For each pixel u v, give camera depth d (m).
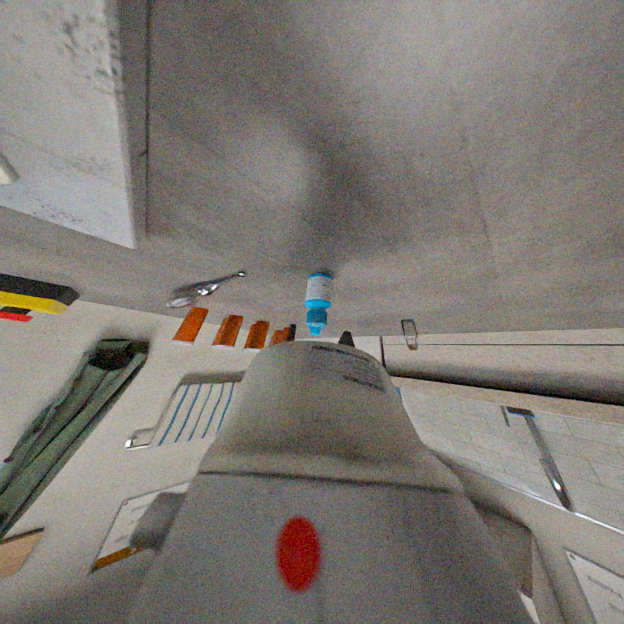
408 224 0.097
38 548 0.557
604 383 0.341
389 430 0.051
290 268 0.157
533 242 0.102
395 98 0.052
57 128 0.056
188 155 0.072
